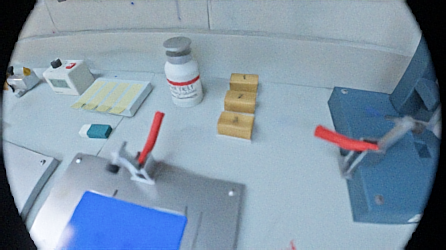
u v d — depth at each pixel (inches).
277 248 8.21
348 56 13.41
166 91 16.23
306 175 10.59
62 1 14.60
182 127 13.38
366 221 8.40
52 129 13.70
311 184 10.22
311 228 8.69
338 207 9.27
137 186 9.87
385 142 7.95
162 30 15.43
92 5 15.97
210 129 13.16
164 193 9.58
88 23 17.42
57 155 12.02
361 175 8.77
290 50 14.13
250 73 16.28
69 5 16.19
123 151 7.85
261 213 9.32
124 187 9.83
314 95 15.23
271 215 9.23
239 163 11.29
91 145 12.54
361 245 7.93
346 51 13.19
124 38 16.08
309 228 8.70
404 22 11.86
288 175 10.65
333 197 9.64
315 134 8.63
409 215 7.38
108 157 11.85
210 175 10.83
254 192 10.07
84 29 17.99
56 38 17.22
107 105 14.09
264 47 14.39
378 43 13.66
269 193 10.00
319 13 13.29
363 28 13.21
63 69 15.14
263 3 13.68
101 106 13.93
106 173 10.41
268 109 14.30
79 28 17.99
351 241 8.11
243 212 9.40
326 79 15.19
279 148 11.90
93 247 7.70
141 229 8.30
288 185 10.25
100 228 8.28
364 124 10.90
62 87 15.84
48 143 12.75
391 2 11.24
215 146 12.18
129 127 13.55
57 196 9.42
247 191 10.12
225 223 8.53
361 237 8.17
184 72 12.51
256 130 12.96
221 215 8.78
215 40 14.76
